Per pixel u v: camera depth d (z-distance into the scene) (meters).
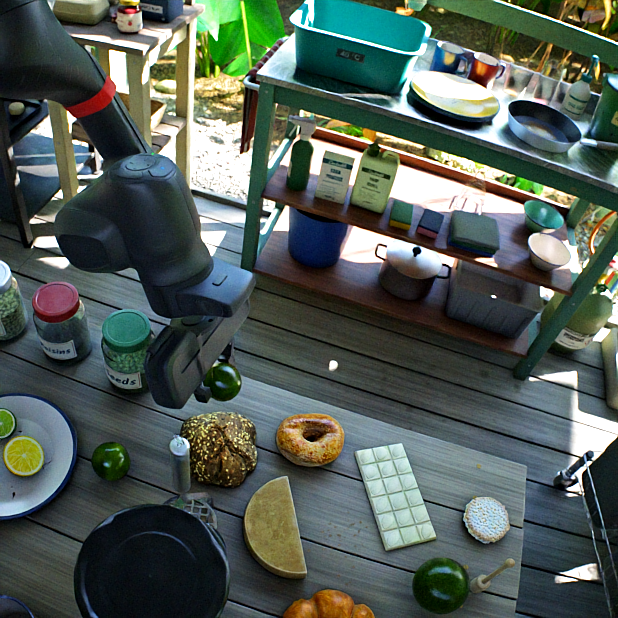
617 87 1.393
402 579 0.712
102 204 0.587
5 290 0.791
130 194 0.561
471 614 0.689
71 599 0.628
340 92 1.437
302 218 1.868
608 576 1.403
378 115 1.457
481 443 1.807
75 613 0.618
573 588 1.508
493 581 0.723
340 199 1.760
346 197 1.798
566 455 1.819
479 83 1.590
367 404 1.845
